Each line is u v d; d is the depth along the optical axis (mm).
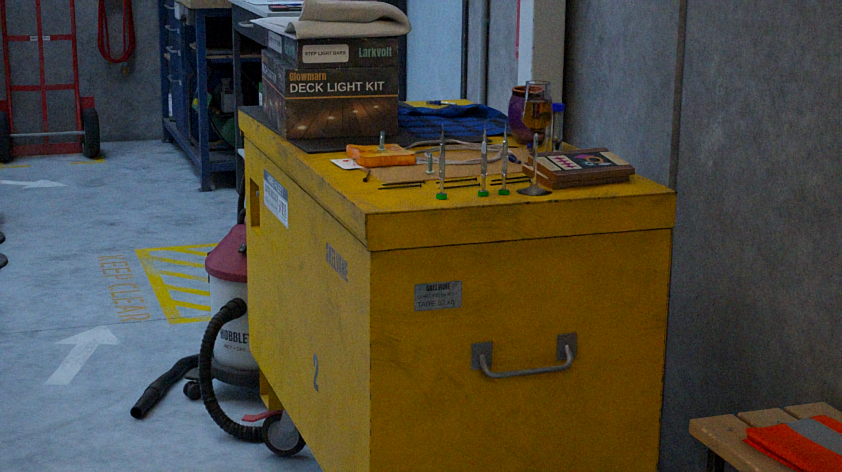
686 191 3097
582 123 3605
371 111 2862
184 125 6714
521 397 2423
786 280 2733
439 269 2302
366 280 2288
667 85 3146
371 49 2838
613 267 2420
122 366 3986
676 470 3241
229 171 6712
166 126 7315
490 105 4244
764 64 2753
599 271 2412
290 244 2844
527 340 2397
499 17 4118
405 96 5407
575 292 2406
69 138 7347
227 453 3389
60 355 4070
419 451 2379
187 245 5328
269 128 2967
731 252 2928
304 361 2796
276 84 2916
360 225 2254
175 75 6856
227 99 6379
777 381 2792
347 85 2833
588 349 2445
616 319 2450
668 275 2465
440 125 3014
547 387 2436
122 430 3521
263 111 3145
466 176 2505
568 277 2393
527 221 2330
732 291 2936
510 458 2447
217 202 6055
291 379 2934
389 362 2314
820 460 2305
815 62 2585
